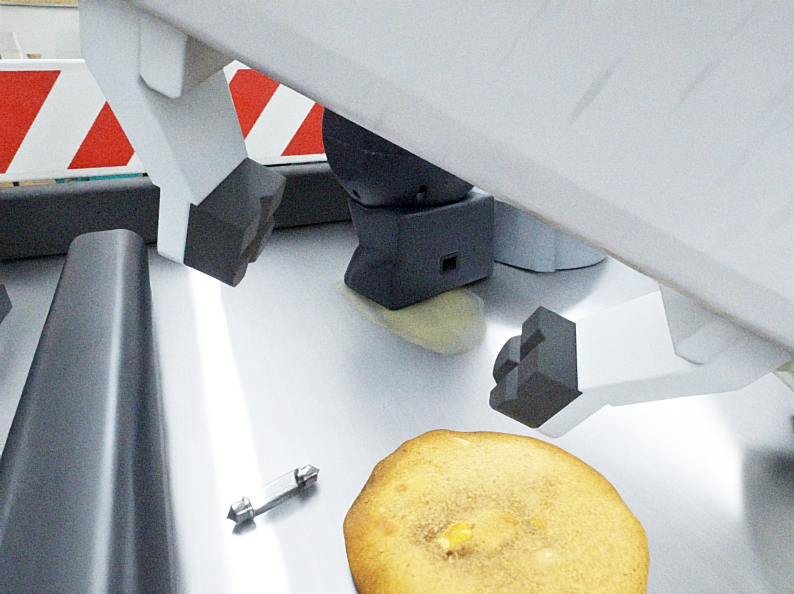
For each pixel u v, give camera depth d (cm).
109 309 20.3
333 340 26.6
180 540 15.7
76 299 21.1
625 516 15.1
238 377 23.6
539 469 16.5
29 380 16.4
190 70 6.5
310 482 17.3
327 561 15.1
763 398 22.3
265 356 25.2
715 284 5.8
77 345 17.8
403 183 27.0
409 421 20.8
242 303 30.5
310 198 43.1
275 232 42.6
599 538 14.3
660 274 5.9
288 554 15.3
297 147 94.8
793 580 14.6
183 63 6.2
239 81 86.6
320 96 5.4
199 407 21.6
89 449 13.2
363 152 26.6
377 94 5.2
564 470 16.6
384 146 25.9
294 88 5.5
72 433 13.7
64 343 18.0
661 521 16.4
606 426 20.6
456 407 21.6
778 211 5.0
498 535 14.3
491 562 13.7
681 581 14.5
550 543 14.1
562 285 33.0
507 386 9.7
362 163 26.9
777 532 16.0
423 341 26.6
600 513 15.1
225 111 8.5
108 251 26.2
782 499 17.2
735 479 18.0
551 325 9.7
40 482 12.2
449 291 31.9
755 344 7.1
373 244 30.9
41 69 76.5
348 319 28.7
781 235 5.2
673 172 5.0
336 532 16.0
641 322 9.0
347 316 29.1
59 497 11.7
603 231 5.7
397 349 25.8
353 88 5.2
